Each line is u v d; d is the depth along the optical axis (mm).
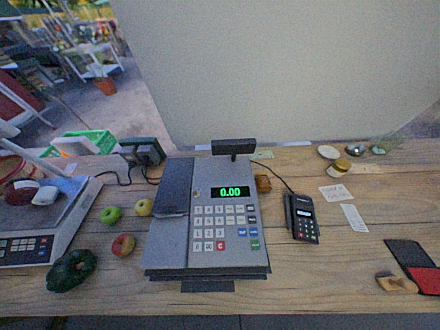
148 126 2609
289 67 610
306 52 566
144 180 709
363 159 719
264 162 743
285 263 455
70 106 3389
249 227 395
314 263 451
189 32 516
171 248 361
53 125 2825
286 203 557
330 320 932
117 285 442
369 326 906
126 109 3118
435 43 542
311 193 611
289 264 453
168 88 684
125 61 6124
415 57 579
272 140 1002
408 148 751
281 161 741
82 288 442
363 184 626
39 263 464
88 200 605
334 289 409
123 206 621
